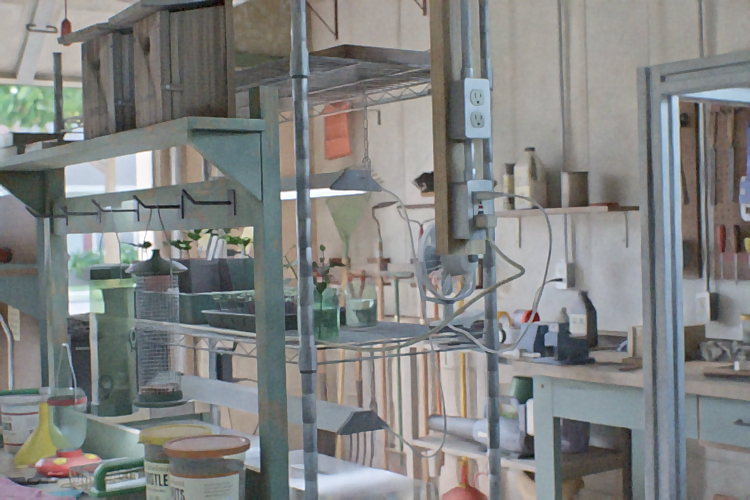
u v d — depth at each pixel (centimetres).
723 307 398.0
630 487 422.9
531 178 455.7
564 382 368.3
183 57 191.9
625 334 428.7
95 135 215.8
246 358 576.9
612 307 440.8
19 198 275.4
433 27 203.5
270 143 192.6
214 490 186.8
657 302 151.3
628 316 434.2
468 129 198.6
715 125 390.0
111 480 233.9
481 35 218.7
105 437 254.9
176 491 188.6
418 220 540.0
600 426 434.4
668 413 150.6
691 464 399.1
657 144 150.5
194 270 260.2
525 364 376.0
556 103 462.3
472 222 199.1
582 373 354.8
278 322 193.4
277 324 193.3
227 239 266.5
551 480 374.5
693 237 404.8
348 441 577.0
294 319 229.4
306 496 195.7
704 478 394.6
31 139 260.4
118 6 509.9
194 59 192.9
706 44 400.3
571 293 458.8
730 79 141.4
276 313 193.1
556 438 374.3
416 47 537.1
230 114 196.3
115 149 220.2
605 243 442.7
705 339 366.3
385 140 559.6
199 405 321.7
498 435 220.2
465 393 495.7
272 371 192.6
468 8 201.1
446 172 202.1
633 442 408.0
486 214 197.6
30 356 302.7
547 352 365.9
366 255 576.1
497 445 220.0
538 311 474.8
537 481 380.0
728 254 392.4
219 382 270.1
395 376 542.2
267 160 192.2
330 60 208.4
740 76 140.2
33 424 267.5
